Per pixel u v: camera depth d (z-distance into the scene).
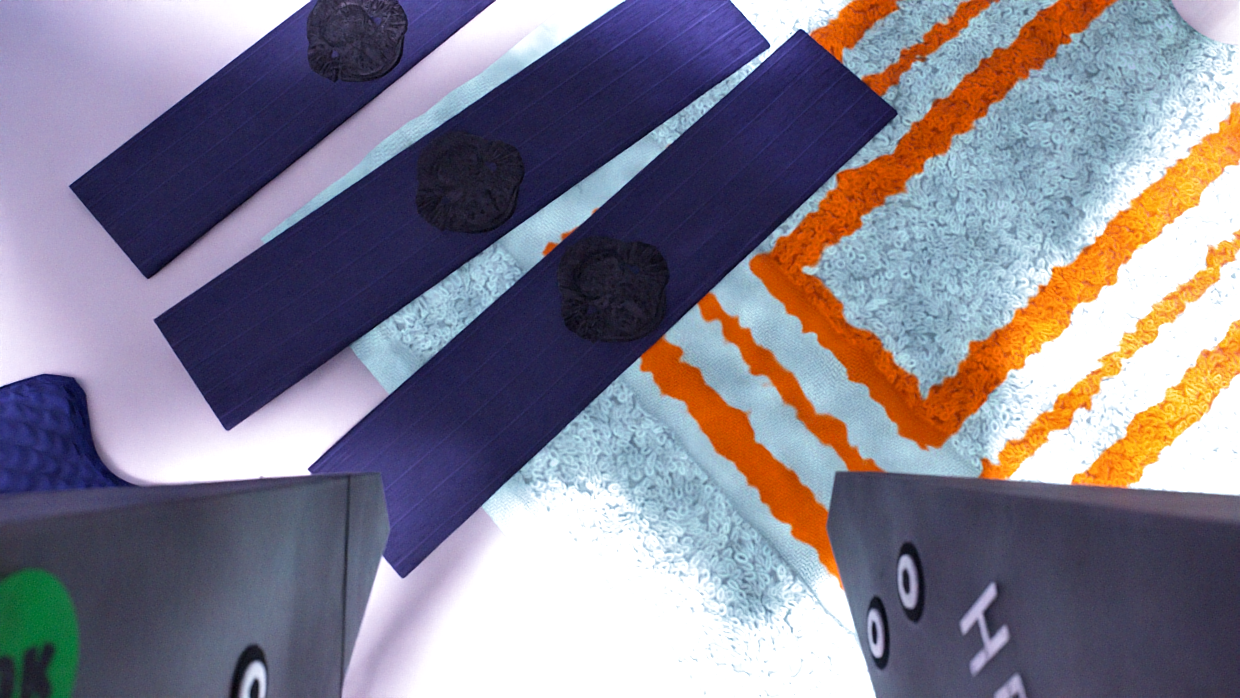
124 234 0.214
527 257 0.209
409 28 0.227
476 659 0.191
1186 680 0.051
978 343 0.203
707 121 0.216
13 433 0.201
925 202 0.212
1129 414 0.199
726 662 0.187
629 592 0.191
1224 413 0.198
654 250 0.207
